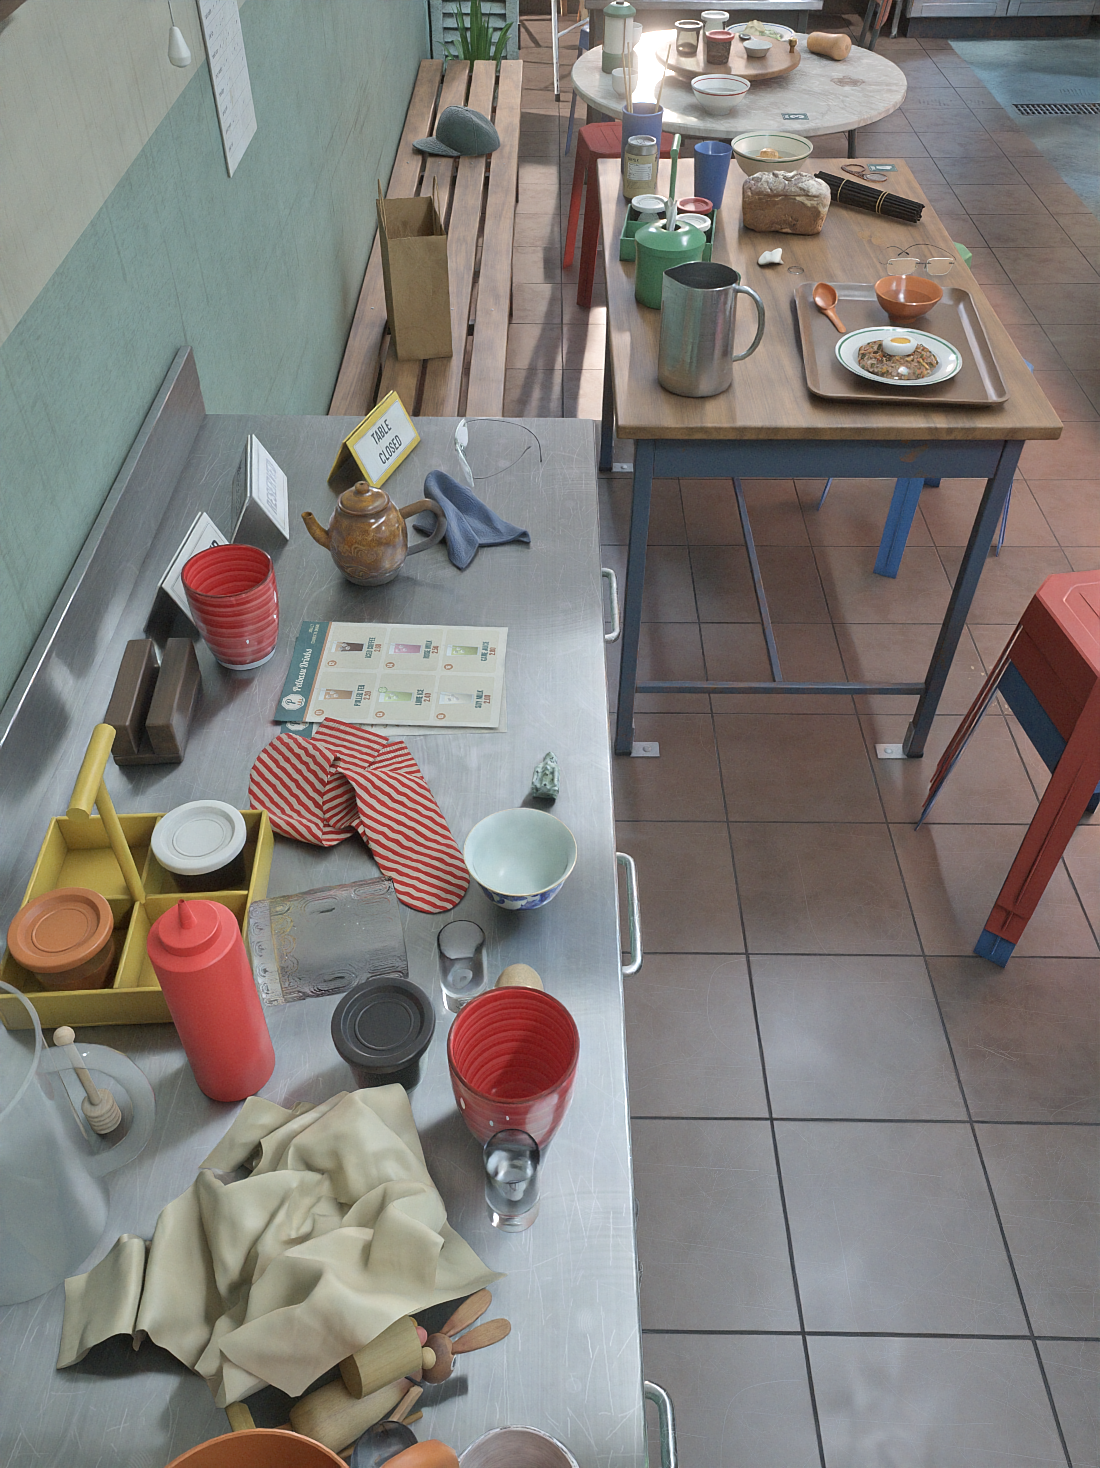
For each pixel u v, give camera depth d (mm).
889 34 6088
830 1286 1615
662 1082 1830
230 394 1693
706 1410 1506
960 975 1978
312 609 1224
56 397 1097
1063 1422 1504
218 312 1632
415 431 1460
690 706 2450
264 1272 667
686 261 2025
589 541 1316
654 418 1813
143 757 1052
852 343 1952
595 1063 847
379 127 3190
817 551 2853
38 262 1060
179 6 1469
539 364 3534
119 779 1046
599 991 891
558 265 4049
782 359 1954
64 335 1115
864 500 3015
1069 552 2855
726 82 2873
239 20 1734
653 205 2275
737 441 1863
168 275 1419
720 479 3083
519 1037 808
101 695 1125
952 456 1882
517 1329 719
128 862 867
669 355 1835
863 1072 1846
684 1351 1554
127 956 865
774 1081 1833
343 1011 807
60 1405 690
